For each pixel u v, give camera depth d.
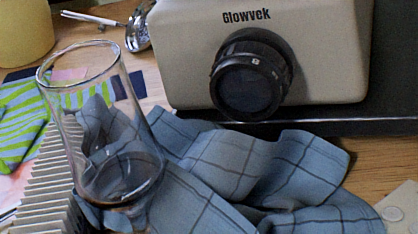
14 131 0.761
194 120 0.584
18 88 0.835
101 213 0.564
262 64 0.495
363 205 0.505
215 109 0.599
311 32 0.519
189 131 0.577
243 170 0.495
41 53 0.939
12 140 0.733
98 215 0.555
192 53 0.571
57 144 0.621
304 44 0.527
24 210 0.555
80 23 1.017
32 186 0.576
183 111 0.612
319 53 0.526
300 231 0.478
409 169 0.530
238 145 0.495
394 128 0.516
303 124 0.546
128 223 0.552
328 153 0.545
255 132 0.568
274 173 0.554
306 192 0.535
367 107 0.534
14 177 0.693
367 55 0.564
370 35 0.612
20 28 0.900
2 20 0.893
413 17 0.659
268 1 0.526
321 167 0.544
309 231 0.482
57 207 0.536
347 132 0.534
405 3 0.694
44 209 0.539
